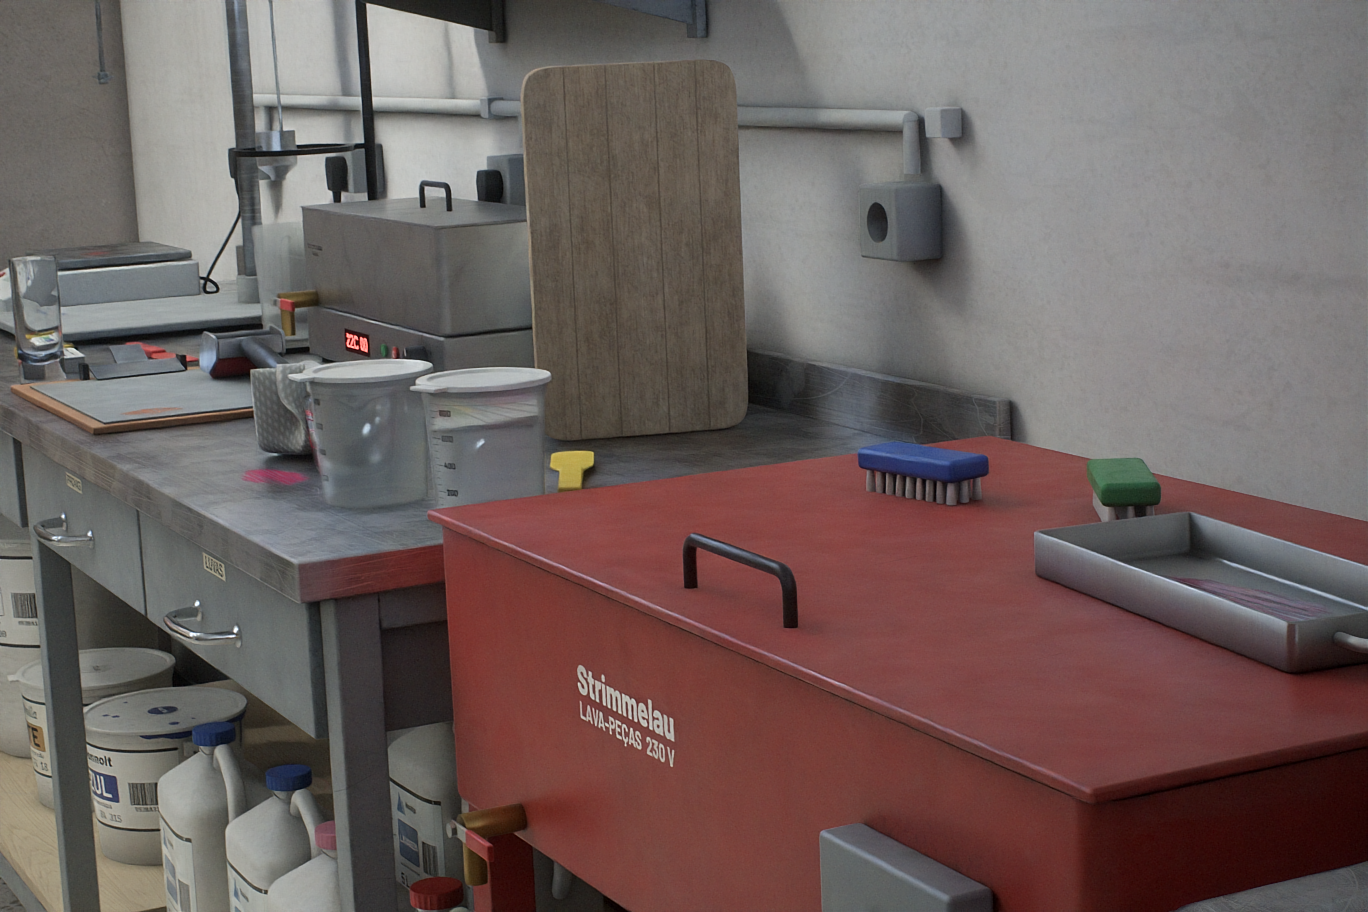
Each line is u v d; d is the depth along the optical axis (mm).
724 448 2520
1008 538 1847
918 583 1716
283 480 2444
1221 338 2082
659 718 1708
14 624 4005
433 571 2124
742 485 2099
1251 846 1310
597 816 1824
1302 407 2002
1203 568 1710
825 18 2593
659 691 1704
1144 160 2147
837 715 1486
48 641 3181
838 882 1445
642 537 1907
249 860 2891
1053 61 2247
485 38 3399
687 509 2007
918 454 2002
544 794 1910
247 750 4051
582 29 3121
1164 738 1333
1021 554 1792
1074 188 2241
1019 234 2326
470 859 1936
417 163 3680
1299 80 1961
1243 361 2061
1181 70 2089
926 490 1997
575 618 1818
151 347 3447
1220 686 1428
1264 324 2032
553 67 2535
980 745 1340
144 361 3194
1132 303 2185
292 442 2567
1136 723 1363
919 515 1944
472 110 3418
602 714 1794
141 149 5035
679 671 1672
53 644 3185
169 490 2419
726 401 2627
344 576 2089
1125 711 1387
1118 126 2174
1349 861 1342
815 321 2685
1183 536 1761
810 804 1529
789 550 1838
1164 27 2102
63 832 3224
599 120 2553
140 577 2663
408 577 2115
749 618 1637
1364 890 1212
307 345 3428
